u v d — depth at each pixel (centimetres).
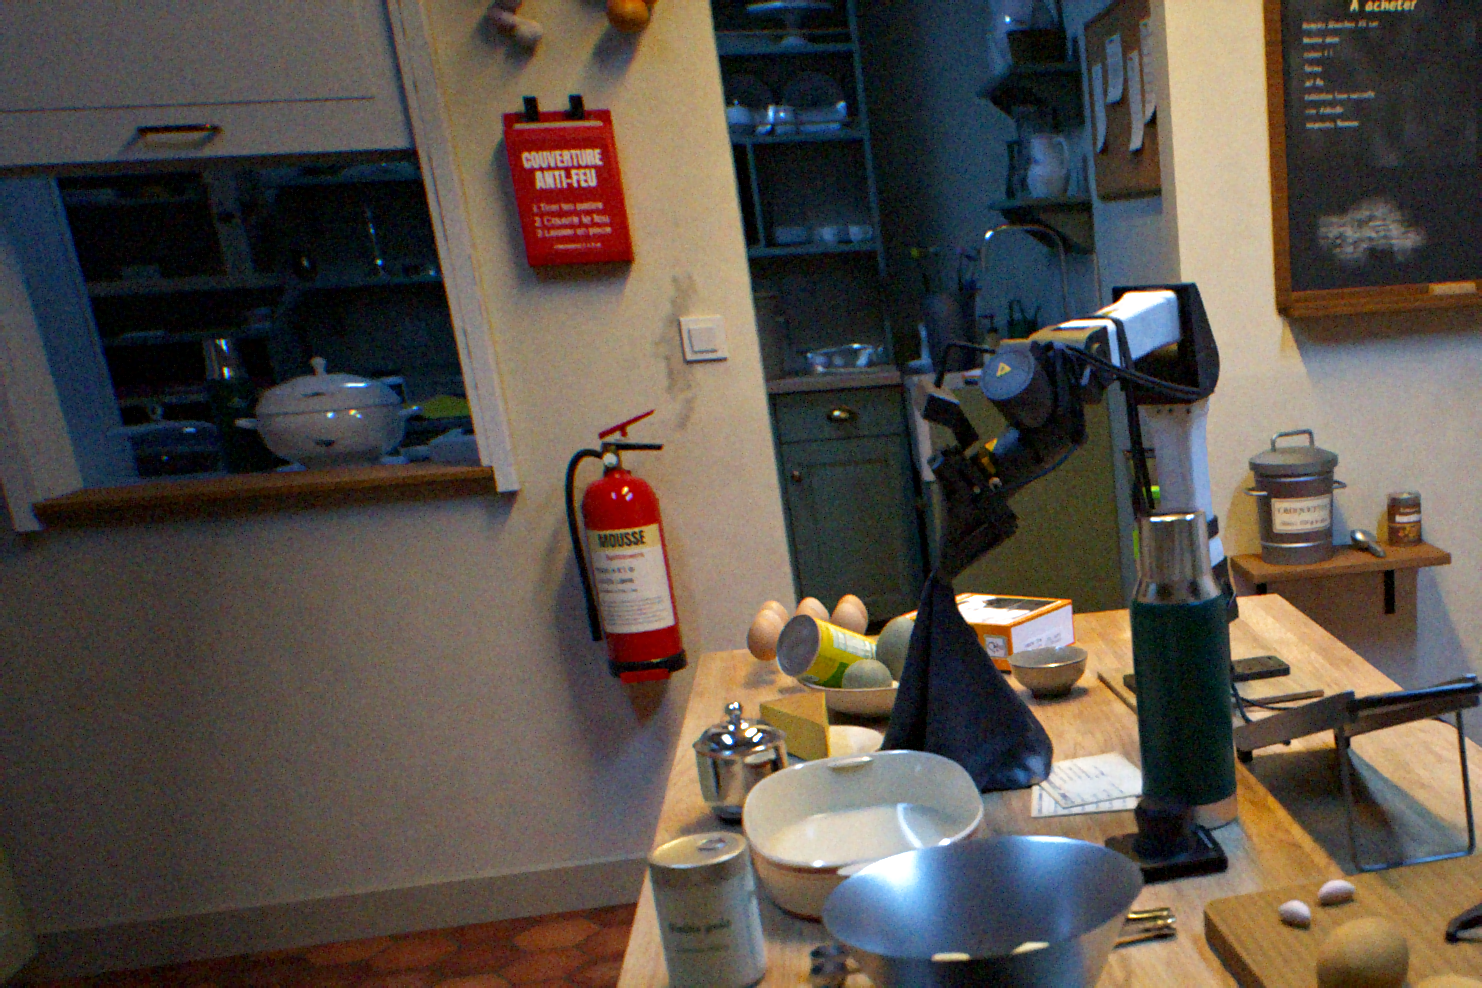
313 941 348.9
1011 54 463.4
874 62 559.6
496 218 315.3
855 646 201.6
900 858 127.0
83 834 332.8
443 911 353.2
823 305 578.6
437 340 555.3
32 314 314.6
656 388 331.4
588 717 348.7
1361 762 175.2
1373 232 353.6
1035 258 591.6
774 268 571.1
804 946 137.4
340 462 344.4
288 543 324.7
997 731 171.5
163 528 318.8
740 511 342.6
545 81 310.0
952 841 142.2
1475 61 347.2
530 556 335.9
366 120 302.8
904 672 168.2
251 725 333.7
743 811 152.3
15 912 317.2
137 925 339.6
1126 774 174.3
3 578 315.1
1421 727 185.8
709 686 219.9
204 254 530.7
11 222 342.3
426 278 527.5
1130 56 388.5
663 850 128.7
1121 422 473.0
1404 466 373.0
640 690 349.4
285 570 326.1
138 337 499.6
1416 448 372.3
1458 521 380.2
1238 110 340.5
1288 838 155.1
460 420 517.0
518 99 309.9
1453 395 370.4
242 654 329.1
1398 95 345.7
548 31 307.6
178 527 319.3
